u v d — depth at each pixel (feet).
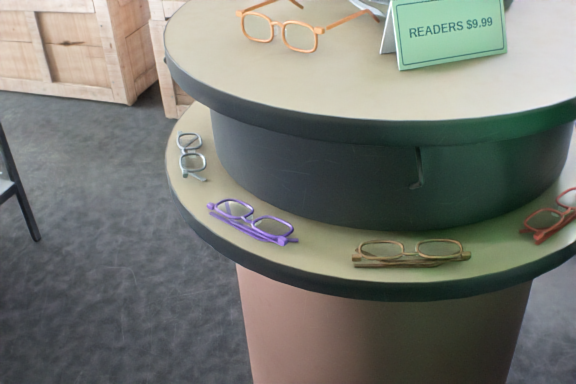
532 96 2.129
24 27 9.593
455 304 2.814
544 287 6.032
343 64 2.414
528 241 2.468
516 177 2.463
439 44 2.362
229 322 5.888
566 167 2.892
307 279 2.414
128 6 9.356
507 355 3.443
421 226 2.480
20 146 8.917
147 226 7.181
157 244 6.902
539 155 2.478
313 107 2.128
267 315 3.260
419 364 3.026
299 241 2.546
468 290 2.349
